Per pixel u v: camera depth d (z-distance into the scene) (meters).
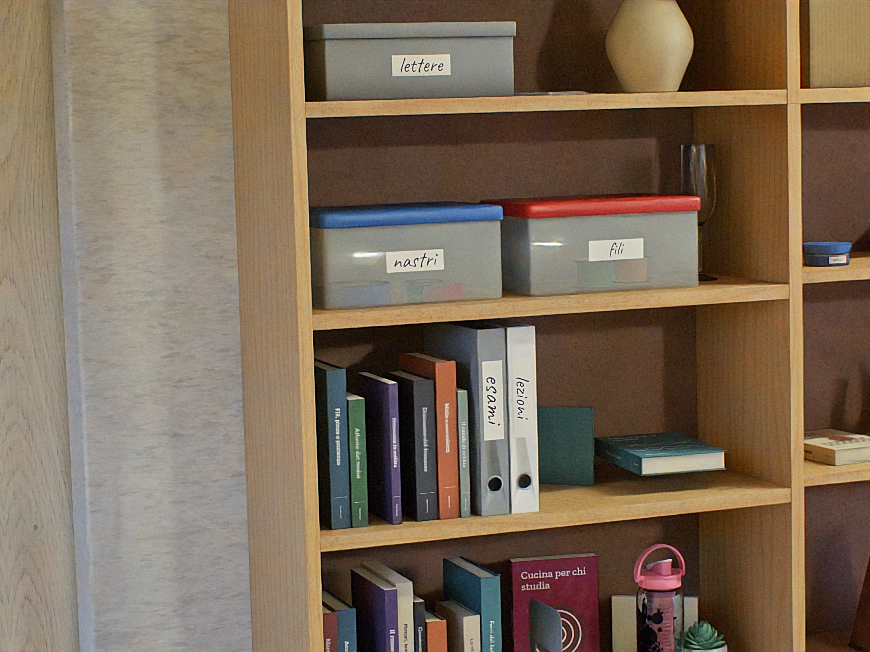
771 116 3.248
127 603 3.245
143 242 3.202
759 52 3.270
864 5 3.275
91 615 3.230
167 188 3.208
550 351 3.439
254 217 3.132
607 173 3.446
